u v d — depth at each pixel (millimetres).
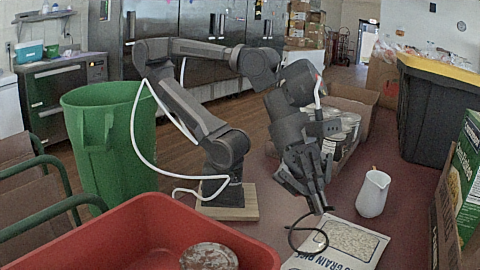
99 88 1700
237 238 364
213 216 562
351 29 12075
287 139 448
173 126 3186
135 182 1498
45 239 650
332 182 736
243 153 584
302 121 452
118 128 1310
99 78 2497
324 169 481
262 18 4306
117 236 390
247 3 3866
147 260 434
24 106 1995
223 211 576
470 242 448
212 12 3287
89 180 1408
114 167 1387
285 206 628
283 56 5370
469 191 366
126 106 1288
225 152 534
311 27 6737
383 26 7781
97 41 2607
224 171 563
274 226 559
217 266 316
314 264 404
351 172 792
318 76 445
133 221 417
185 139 2862
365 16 11479
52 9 2312
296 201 648
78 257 326
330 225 502
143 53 561
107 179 1398
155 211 444
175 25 2850
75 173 2031
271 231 544
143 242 441
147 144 1517
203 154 2571
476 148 371
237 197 600
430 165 825
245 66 476
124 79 2496
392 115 1424
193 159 2465
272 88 5380
